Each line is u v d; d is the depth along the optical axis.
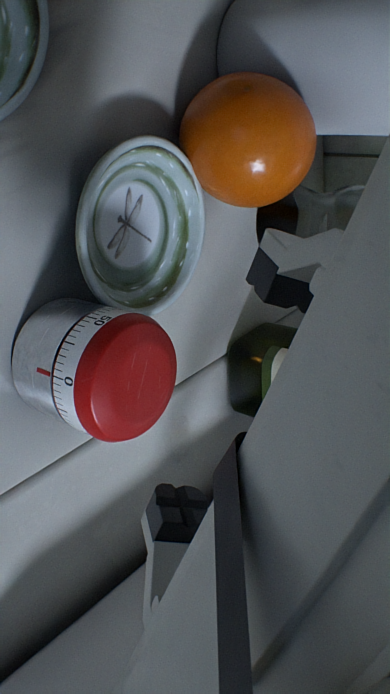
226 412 0.435
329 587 0.084
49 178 0.269
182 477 0.408
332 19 0.290
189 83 0.329
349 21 0.284
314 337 0.097
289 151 0.292
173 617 0.125
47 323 0.265
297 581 0.087
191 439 0.407
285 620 0.088
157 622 0.132
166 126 0.323
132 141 0.274
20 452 0.289
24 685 0.286
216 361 0.415
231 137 0.287
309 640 0.085
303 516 0.089
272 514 0.098
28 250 0.269
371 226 0.088
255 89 0.288
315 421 0.092
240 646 0.082
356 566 0.079
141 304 0.311
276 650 0.091
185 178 0.317
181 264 0.333
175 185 0.320
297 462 0.094
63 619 0.339
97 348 0.242
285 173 0.299
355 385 0.084
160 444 0.380
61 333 0.256
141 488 0.374
